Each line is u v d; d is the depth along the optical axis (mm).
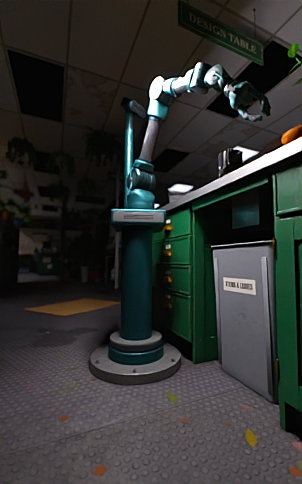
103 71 2723
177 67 2663
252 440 706
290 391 712
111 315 2363
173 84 1087
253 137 4156
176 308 1389
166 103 1198
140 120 3672
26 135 4114
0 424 774
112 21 2153
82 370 1161
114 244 4873
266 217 1029
